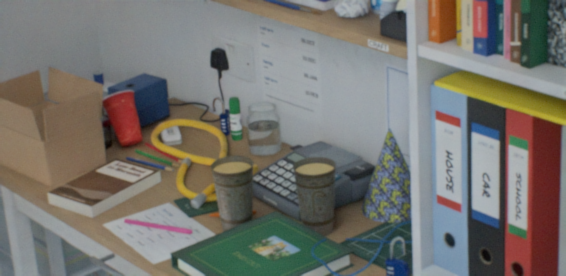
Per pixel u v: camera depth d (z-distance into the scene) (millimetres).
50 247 2983
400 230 2335
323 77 2623
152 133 2794
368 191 2404
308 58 2642
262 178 2507
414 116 1955
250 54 2788
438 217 2023
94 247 2521
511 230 1900
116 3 3195
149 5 3074
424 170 1994
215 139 2806
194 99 3040
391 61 2443
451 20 1904
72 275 3058
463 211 1972
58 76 2771
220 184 2324
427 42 1913
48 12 3200
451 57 1859
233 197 2329
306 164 2350
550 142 1844
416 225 2028
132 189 2547
